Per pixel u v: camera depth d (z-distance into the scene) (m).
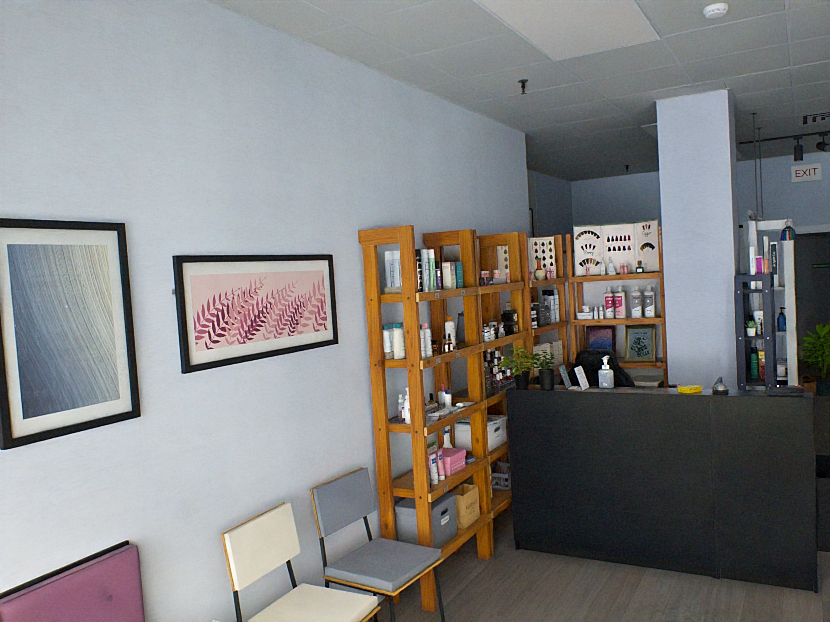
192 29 2.809
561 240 5.768
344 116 3.727
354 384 3.742
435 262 3.955
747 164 8.739
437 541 3.827
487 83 4.434
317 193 3.504
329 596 2.955
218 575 2.853
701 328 5.154
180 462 2.698
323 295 3.504
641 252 5.724
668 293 5.250
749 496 3.770
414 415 3.689
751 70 4.487
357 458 3.748
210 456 2.834
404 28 3.355
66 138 2.314
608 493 4.152
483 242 5.068
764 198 8.675
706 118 5.026
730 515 3.825
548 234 8.935
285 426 3.243
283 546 2.999
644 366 5.530
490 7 3.128
